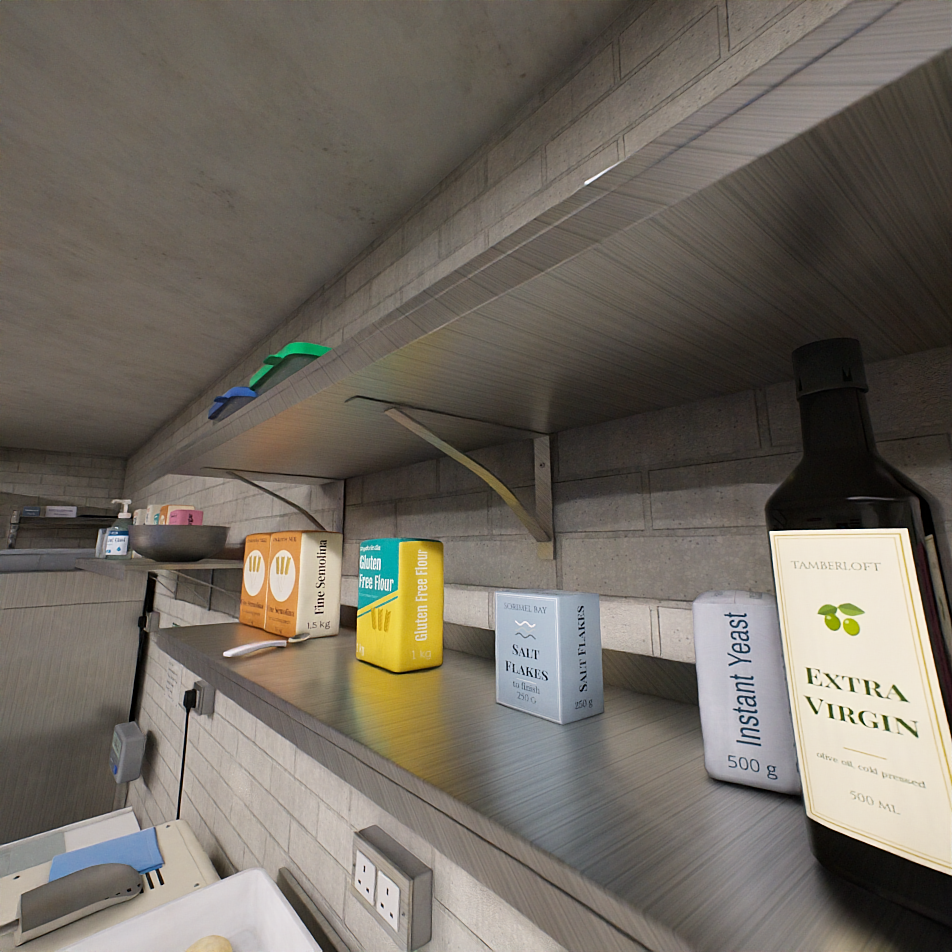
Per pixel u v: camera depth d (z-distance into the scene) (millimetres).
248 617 906
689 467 477
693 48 532
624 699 457
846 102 139
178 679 1749
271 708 476
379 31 631
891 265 248
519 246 232
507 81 693
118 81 704
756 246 231
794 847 236
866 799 209
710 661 307
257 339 1538
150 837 1164
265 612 863
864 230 221
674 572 475
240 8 611
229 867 1188
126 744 1766
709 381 418
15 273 1180
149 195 917
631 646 499
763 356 363
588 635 422
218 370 1804
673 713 418
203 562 1180
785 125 149
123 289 1243
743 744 293
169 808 1618
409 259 923
